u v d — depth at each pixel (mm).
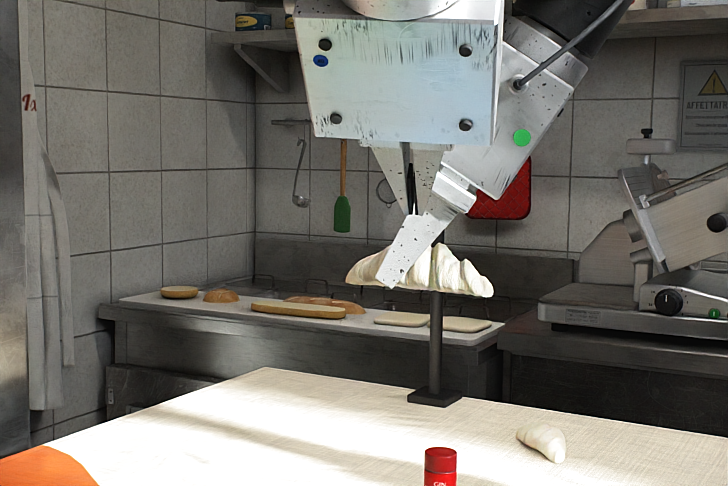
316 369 2119
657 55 2352
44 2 2157
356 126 468
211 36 2612
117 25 2368
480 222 2608
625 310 1841
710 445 1164
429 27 411
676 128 2346
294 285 2682
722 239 1765
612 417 1876
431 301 1326
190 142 2651
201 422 1228
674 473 1062
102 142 2346
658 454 1126
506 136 549
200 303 2306
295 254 2859
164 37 2527
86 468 1053
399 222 2724
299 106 2844
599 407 1886
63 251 2172
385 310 2241
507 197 2469
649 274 1884
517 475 1046
